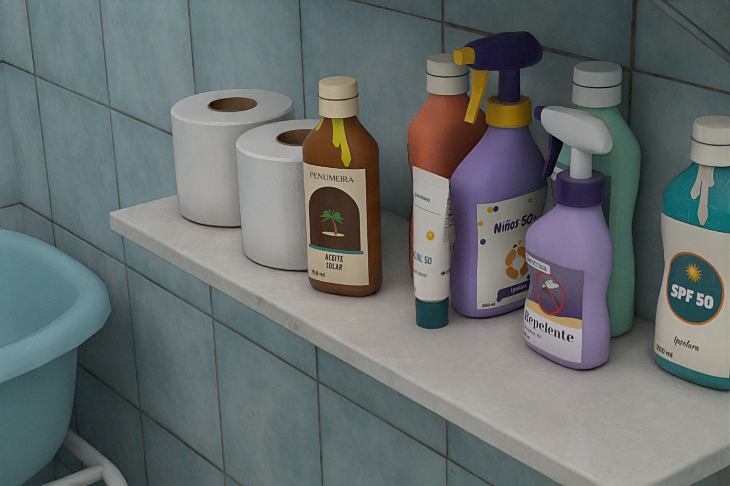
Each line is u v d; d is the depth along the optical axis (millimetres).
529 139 1002
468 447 1239
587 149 891
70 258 1699
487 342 989
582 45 1005
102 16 1595
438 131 1031
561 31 1018
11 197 1926
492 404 904
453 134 1036
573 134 896
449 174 1047
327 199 1041
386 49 1189
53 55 1727
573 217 911
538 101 1056
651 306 1015
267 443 1537
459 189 991
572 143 901
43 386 1558
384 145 1226
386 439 1342
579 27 1002
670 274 914
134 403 1797
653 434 863
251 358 1517
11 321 1797
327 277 1066
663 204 903
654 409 892
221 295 1535
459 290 1021
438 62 1026
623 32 970
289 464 1509
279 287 1089
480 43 961
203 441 1663
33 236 1928
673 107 951
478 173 986
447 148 1037
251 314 1492
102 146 1681
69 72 1703
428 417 1277
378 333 1008
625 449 847
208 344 1590
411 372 949
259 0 1327
